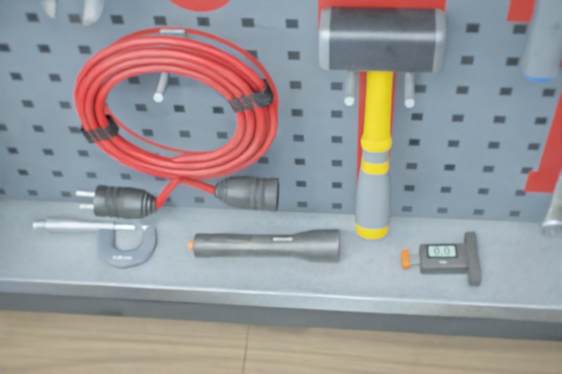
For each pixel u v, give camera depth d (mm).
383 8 717
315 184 934
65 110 871
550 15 623
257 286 928
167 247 961
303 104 833
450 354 1177
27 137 912
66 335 1223
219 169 821
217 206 984
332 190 940
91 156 929
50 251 966
